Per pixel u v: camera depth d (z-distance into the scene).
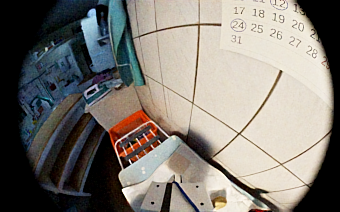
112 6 0.176
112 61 1.373
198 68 0.183
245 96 0.129
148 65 0.364
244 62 0.104
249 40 0.079
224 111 0.183
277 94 0.079
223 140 0.226
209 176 0.246
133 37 0.345
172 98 0.343
